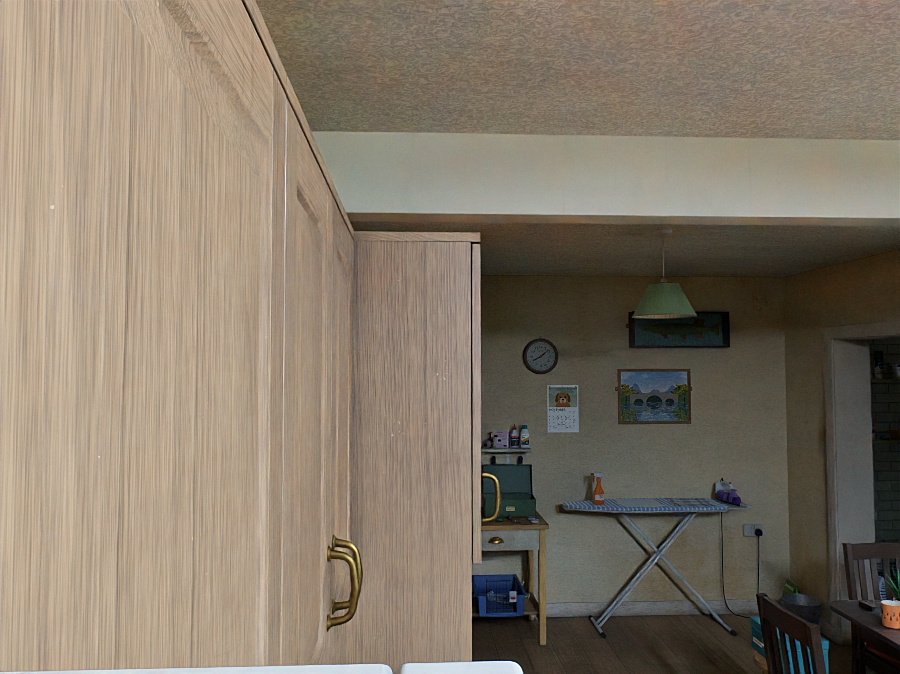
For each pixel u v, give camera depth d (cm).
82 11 26.9
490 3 136.8
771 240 396.5
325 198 98.8
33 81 22.5
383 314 147.5
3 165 20.9
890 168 219.3
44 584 24.7
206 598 42.0
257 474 59.0
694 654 465.9
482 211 212.2
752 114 197.4
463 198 212.1
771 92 181.5
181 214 37.4
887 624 306.7
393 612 144.8
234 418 48.6
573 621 526.2
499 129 209.7
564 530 540.4
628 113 196.5
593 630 508.2
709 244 409.4
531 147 213.9
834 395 489.8
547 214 213.4
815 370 513.4
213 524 43.5
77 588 26.4
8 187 21.1
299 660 77.1
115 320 29.1
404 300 147.9
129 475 30.5
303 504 79.8
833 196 218.0
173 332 36.1
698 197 215.8
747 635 498.6
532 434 542.5
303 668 16.5
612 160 215.0
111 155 28.7
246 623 52.3
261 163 60.2
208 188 42.3
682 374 549.7
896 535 553.3
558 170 214.0
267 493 59.8
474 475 147.1
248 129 55.7
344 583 127.7
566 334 547.4
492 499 507.3
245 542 51.9
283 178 66.4
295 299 73.3
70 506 26.0
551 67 166.2
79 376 26.6
